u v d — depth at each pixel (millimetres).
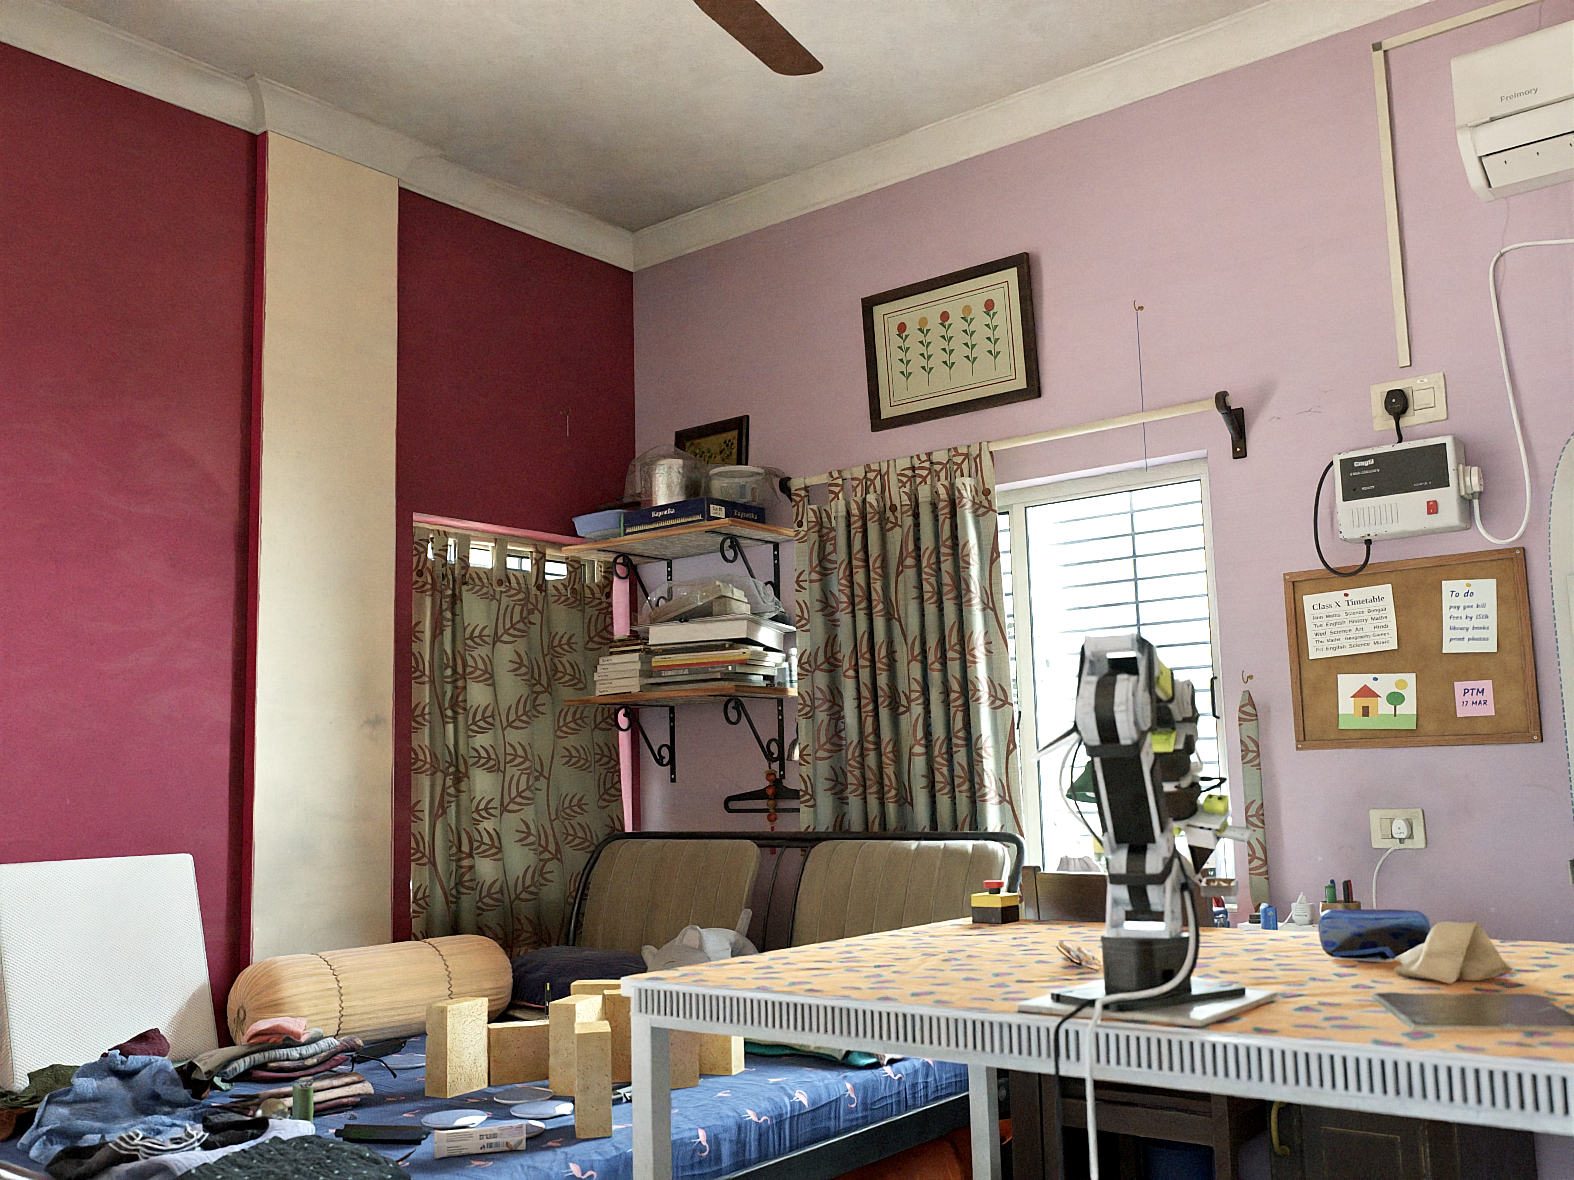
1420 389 3237
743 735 4416
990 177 4018
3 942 3034
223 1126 2239
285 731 3640
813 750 4145
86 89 3448
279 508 3691
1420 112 3295
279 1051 2686
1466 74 3038
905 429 4129
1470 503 3158
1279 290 3469
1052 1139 2848
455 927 4032
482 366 4331
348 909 3730
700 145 4146
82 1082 2611
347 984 3374
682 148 4162
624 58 3638
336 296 3893
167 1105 2661
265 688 3608
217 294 3665
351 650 3817
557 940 4299
